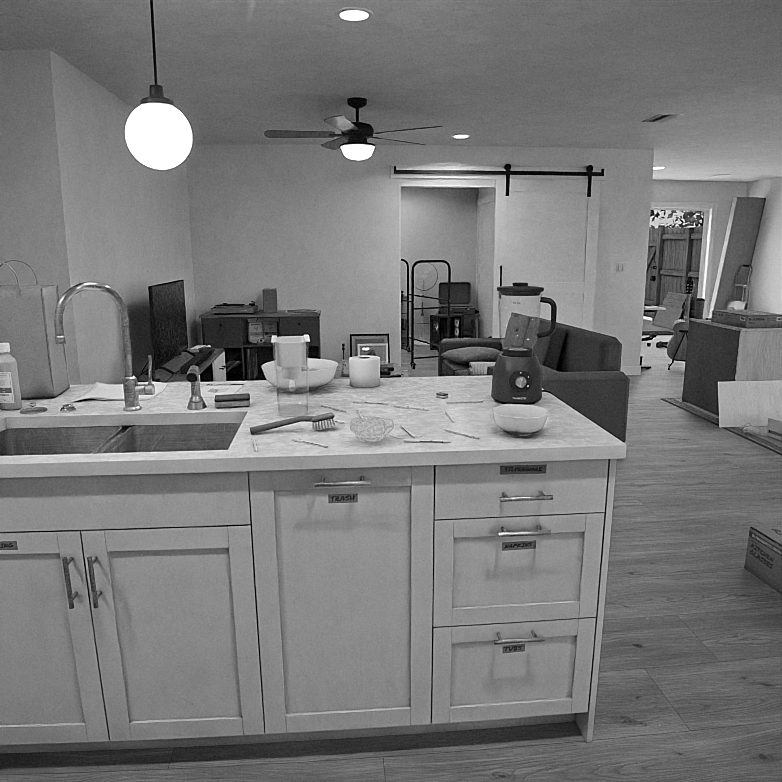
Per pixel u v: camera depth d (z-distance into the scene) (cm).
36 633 162.9
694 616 247.9
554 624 174.5
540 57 351.0
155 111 172.5
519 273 686.7
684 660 221.0
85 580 160.1
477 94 438.1
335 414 194.0
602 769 174.2
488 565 169.7
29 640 163.2
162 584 163.0
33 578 159.7
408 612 170.7
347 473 160.0
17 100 327.6
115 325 422.5
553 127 557.7
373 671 173.6
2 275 345.7
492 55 347.9
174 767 175.6
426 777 172.6
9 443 193.4
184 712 171.5
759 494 371.0
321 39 319.8
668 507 354.3
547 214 675.8
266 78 392.8
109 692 167.4
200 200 647.8
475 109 486.1
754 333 505.2
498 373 205.3
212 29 302.0
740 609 251.9
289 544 163.6
